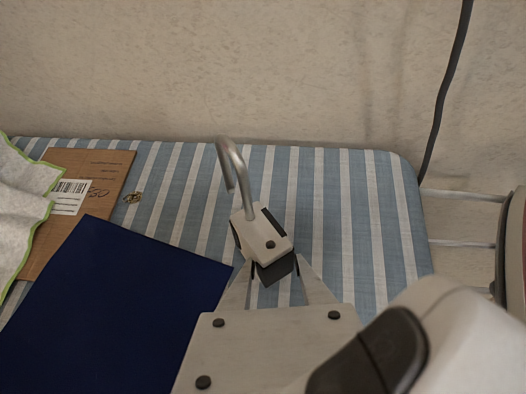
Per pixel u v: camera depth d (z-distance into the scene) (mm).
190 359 141
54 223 374
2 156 433
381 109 403
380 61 350
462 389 54
